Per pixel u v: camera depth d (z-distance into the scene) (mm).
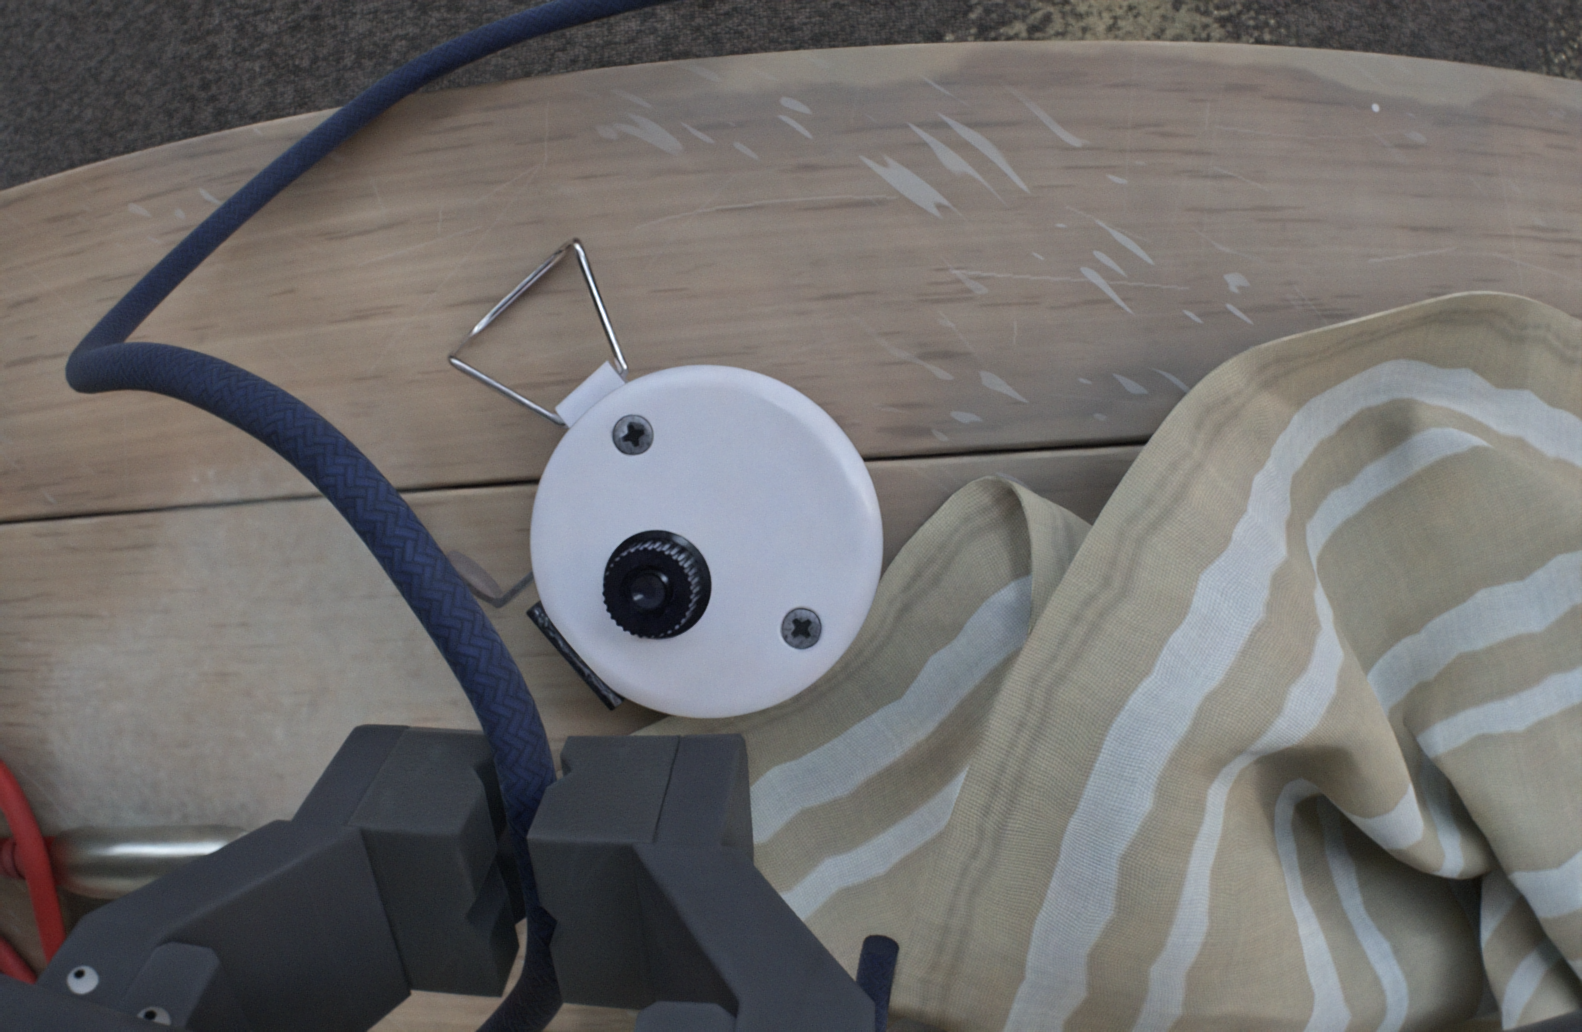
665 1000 84
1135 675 132
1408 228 164
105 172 170
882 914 158
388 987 86
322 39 1058
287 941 77
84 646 175
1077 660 136
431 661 173
